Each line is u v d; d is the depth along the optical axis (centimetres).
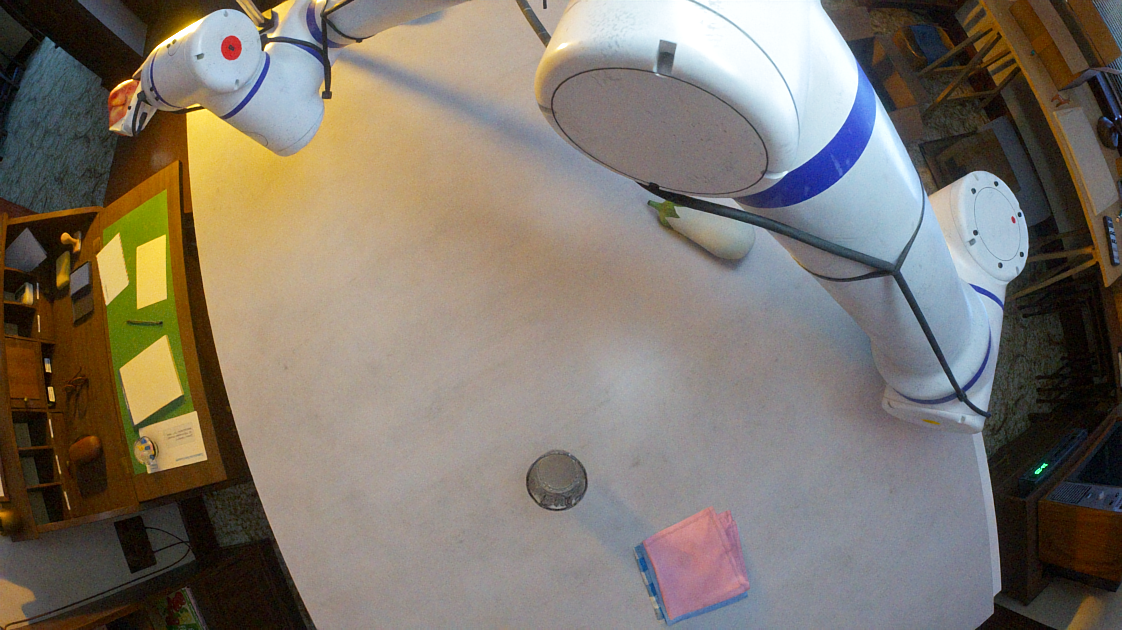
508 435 78.6
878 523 75.9
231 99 46.9
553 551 76.3
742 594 74.2
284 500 77.2
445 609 75.0
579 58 17.4
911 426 78.0
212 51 40.3
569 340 80.3
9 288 84.5
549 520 76.9
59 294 96.2
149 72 42.4
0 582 49.6
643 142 22.0
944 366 35.9
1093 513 77.8
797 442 78.0
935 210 56.9
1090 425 123.7
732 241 74.6
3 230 72.6
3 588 49.7
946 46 174.4
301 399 79.3
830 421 78.4
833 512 76.4
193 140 85.9
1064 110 103.3
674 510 76.9
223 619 116.6
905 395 50.2
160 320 95.0
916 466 77.0
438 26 87.9
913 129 159.0
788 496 76.9
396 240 82.5
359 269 82.0
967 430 51.9
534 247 82.2
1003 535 119.5
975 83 181.3
